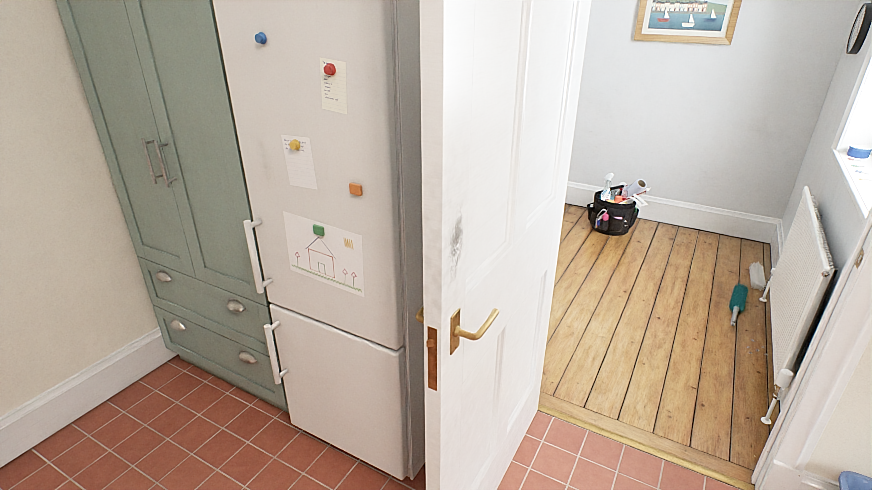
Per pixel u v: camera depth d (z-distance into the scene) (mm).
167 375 2420
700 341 2673
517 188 1272
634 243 3685
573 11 1376
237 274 1885
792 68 3223
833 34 3060
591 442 2079
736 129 3513
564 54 1408
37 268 1921
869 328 1442
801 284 2163
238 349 2098
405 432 1730
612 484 1906
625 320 2838
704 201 3808
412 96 1277
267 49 1294
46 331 2001
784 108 3330
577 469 1963
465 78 881
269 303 1868
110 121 1885
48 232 1925
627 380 2407
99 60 1761
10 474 1930
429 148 881
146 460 1989
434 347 1081
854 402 1563
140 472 1942
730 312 2913
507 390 1664
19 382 1958
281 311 1750
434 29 787
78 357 2136
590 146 4062
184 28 1488
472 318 1201
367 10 1107
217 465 1970
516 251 1389
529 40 1108
